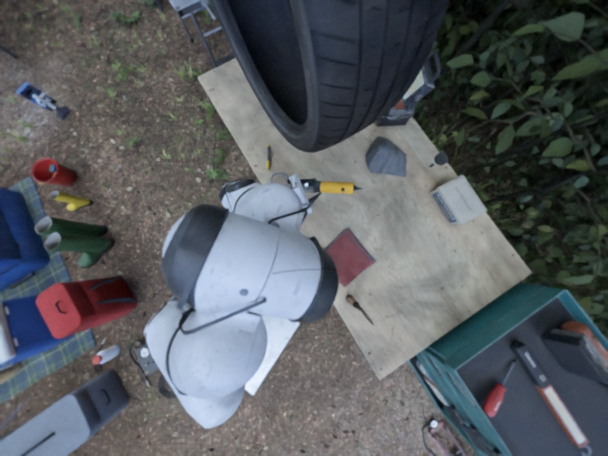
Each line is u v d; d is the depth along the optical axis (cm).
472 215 74.0
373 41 29.1
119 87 182.9
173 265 19.5
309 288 23.8
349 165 83.8
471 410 68.1
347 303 75.0
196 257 19.4
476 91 125.2
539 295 69.6
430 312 74.5
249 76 70.6
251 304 22.2
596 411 63.9
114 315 135.8
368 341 72.9
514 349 65.4
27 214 161.5
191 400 36.9
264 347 24.2
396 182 82.6
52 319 113.7
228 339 21.7
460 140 63.0
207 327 21.2
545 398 63.7
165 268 20.1
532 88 65.7
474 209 74.3
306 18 25.6
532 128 74.7
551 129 68.9
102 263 157.7
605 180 97.4
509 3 86.9
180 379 23.1
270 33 72.2
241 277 20.7
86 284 128.5
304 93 78.0
